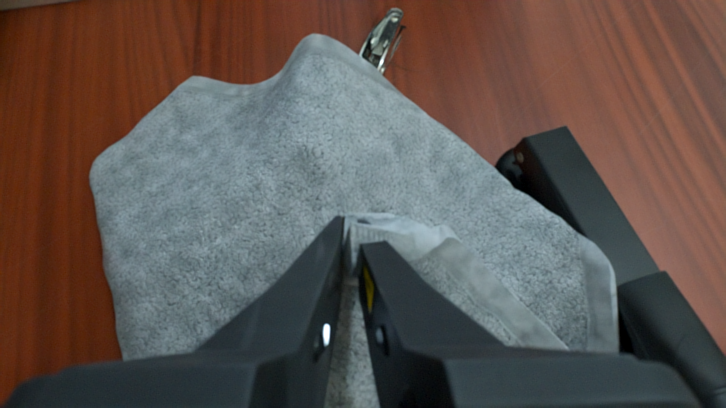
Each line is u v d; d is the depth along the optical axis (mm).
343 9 299
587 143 260
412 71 280
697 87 275
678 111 268
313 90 197
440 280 159
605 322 181
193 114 242
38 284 231
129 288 192
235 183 192
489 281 165
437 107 270
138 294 190
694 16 296
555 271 191
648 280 179
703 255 235
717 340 219
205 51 287
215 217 190
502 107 270
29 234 242
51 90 277
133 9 301
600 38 289
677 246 237
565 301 189
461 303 166
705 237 238
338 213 197
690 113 268
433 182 225
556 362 51
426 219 218
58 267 235
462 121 266
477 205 215
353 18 296
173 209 201
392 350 81
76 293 230
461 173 227
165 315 188
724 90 274
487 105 270
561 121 266
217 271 189
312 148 187
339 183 195
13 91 277
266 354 64
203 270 189
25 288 231
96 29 295
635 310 174
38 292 230
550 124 265
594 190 203
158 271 190
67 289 230
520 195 209
